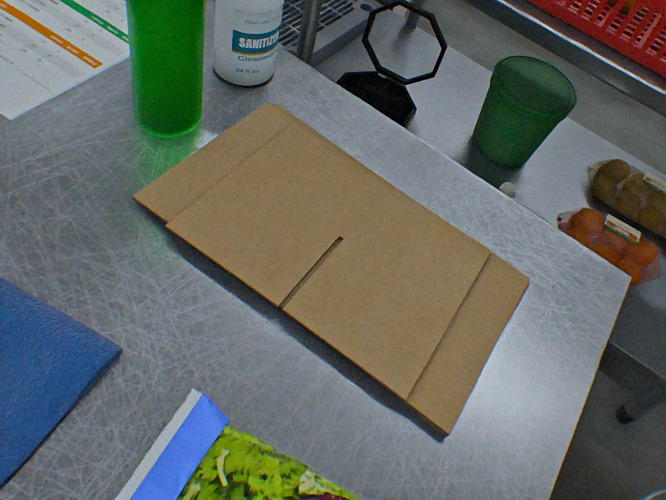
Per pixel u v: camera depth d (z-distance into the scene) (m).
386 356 0.578
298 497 0.461
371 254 0.651
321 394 0.554
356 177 0.719
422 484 0.527
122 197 0.638
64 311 0.546
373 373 0.563
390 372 0.568
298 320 0.579
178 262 0.604
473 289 0.660
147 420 0.505
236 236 0.622
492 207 0.768
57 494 0.461
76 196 0.625
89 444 0.484
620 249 1.614
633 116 2.494
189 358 0.546
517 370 0.623
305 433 0.529
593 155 1.853
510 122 1.584
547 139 1.848
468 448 0.557
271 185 0.678
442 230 0.699
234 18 0.717
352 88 1.760
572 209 1.668
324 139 0.759
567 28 1.047
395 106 1.745
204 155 0.687
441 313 0.625
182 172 0.664
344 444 0.531
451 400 0.570
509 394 0.603
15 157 0.638
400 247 0.667
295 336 0.584
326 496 0.467
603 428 1.530
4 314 0.517
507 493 0.541
